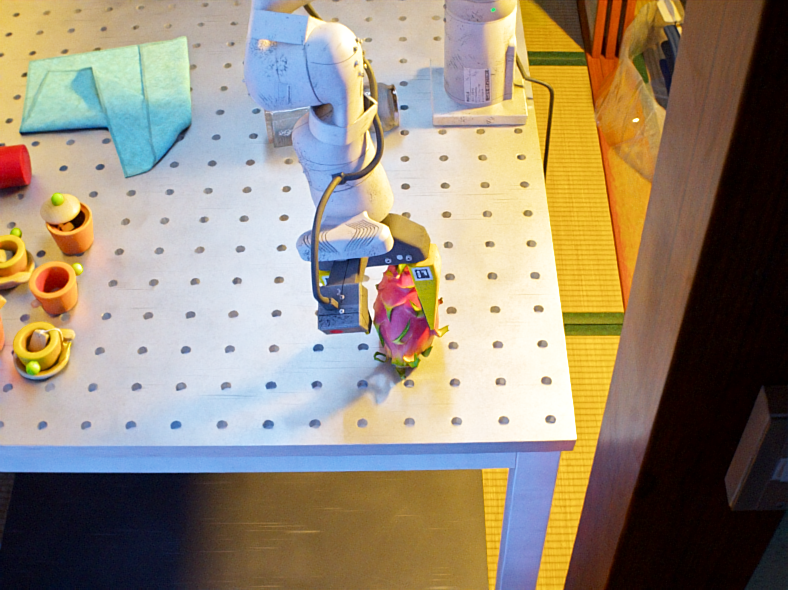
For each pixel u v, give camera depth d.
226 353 1.282
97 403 1.240
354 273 1.056
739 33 0.542
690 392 0.734
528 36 2.984
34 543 1.790
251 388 1.251
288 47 0.969
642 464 0.807
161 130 1.506
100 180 1.466
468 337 1.291
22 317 1.326
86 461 1.250
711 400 0.741
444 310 1.317
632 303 0.848
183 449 1.210
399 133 1.511
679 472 0.812
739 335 0.687
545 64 2.907
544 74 2.882
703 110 0.621
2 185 1.439
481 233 1.393
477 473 1.865
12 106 1.569
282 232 1.400
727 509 0.855
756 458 0.743
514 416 1.221
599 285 2.428
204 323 1.310
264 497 1.843
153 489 1.854
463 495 1.839
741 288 0.652
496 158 1.477
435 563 1.762
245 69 0.983
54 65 1.622
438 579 1.744
